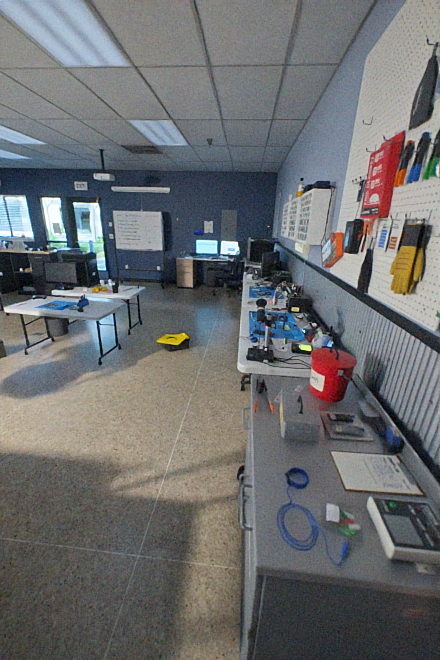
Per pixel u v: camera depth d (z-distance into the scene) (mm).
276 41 1919
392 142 1138
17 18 1773
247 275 3954
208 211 7043
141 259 7632
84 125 3758
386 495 785
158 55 2124
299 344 1761
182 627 1180
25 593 1271
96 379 2994
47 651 1103
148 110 3180
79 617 1200
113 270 7816
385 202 1215
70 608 1227
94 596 1269
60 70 2384
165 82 2531
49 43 2016
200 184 6845
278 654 736
